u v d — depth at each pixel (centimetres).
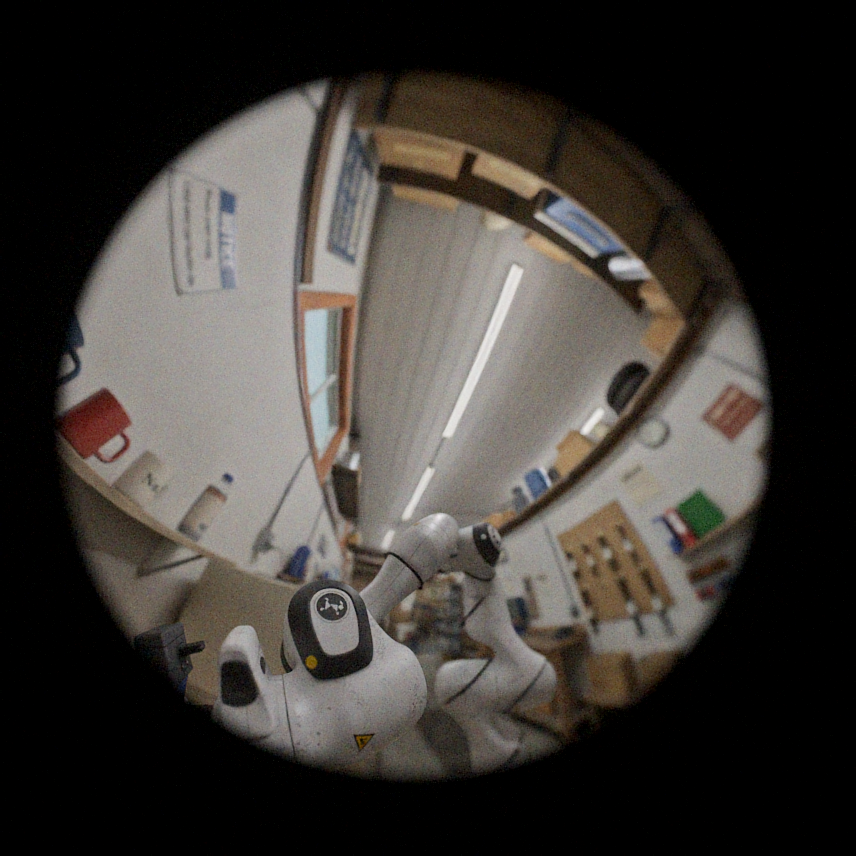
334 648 9.2
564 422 264.2
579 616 101.6
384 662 10.0
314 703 5.1
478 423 269.2
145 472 16.0
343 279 109.4
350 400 231.5
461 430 281.0
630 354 176.3
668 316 71.5
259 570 69.4
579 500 157.1
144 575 15.1
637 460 105.3
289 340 75.6
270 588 36.2
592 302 148.5
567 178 34.3
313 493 151.4
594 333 171.0
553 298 155.3
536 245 104.7
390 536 573.0
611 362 190.7
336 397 197.4
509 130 25.3
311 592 13.6
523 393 233.8
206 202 15.3
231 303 37.7
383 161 52.0
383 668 9.4
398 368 219.4
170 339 23.4
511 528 260.9
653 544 72.4
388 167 61.8
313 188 39.9
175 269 17.9
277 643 25.8
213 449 43.9
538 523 204.9
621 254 63.4
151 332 18.4
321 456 182.8
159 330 20.0
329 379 169.6
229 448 51.5
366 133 41.9
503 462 328.5
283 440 90.9
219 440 46.3
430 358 212.1
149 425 22.1
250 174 19.4
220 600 27.4
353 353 192.9
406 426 278.8
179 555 27.6
